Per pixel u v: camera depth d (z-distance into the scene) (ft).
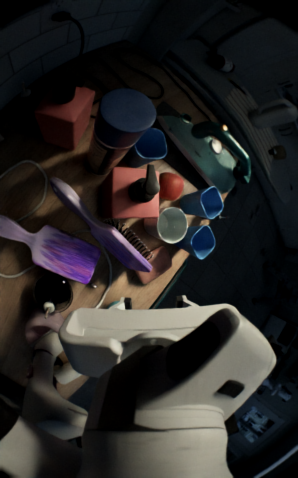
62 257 0.970
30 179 0.901
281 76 1.618
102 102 0.413
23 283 0.995
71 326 0.481
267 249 7.517
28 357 1.060
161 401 0.171
